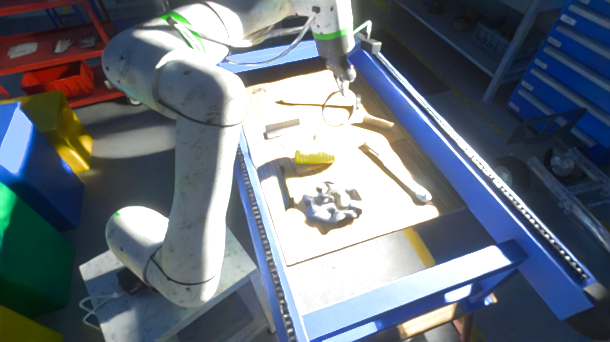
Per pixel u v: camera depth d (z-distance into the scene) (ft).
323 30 2.493
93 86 8.176
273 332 4.755
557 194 5.453
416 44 10.312
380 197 3.306
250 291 4.561
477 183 3.058
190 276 2.037
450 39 9.001
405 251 5.693
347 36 2.569
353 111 3.294
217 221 1.977
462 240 5.812
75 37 7.674
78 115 8.306
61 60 6.914
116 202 6.501
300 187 3.409
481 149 7.266
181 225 1.896
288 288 2.390
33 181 5.126
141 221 2.360
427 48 10.140
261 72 9.445
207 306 2.833
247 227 6.068
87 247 5.862
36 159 5.356
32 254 4.668
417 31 10.863
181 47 1.678
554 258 2.506
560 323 4.892
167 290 2.126
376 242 5.817
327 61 2.928
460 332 4.229
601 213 6.127
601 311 2.257
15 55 7.157
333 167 3.582
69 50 7.285
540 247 2.572
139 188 6.722
